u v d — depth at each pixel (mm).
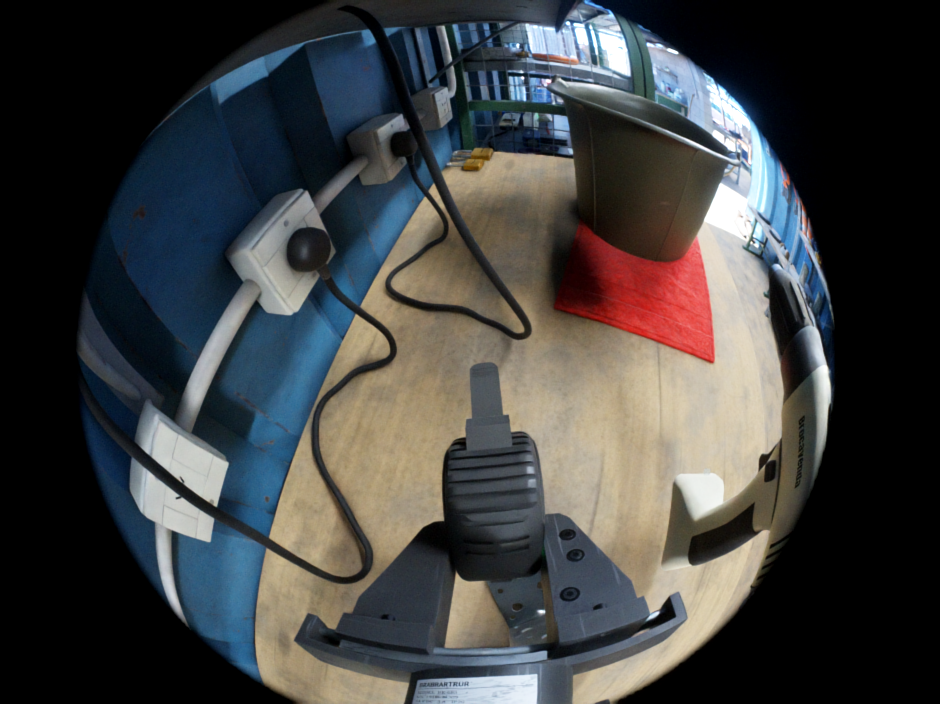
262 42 59
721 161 202
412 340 398
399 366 381
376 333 412
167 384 191
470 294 424
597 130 286
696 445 273
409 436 334
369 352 398
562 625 72
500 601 230
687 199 285
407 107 155
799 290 79
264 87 179
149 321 145
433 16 207
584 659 55
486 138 914
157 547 101
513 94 1413
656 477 268
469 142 723
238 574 220
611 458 290
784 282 92
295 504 304
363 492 307
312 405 374
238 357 249
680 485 200
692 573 193
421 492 301
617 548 239
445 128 609
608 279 405
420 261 473
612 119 248
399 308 428
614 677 130
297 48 153
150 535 107
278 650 185
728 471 244
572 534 127
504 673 50
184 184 136
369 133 303
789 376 84
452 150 777
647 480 269
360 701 142
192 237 168
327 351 392
